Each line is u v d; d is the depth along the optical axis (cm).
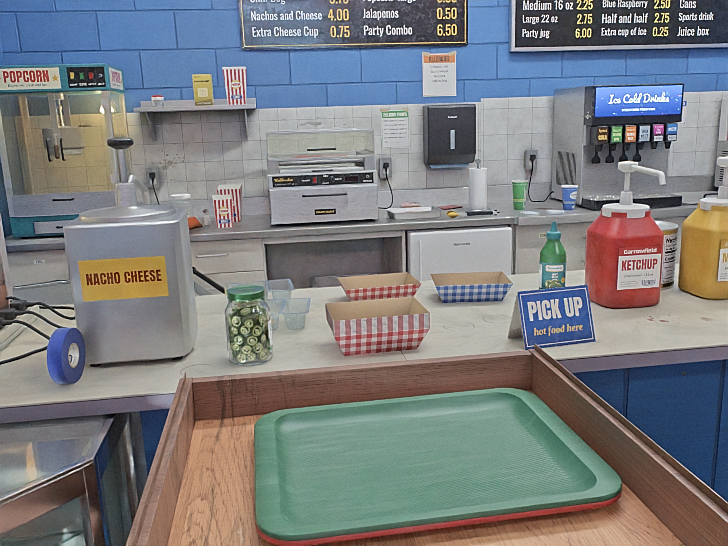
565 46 401.2
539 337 129.9
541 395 104.2
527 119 411.5
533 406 95.9
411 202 404.8
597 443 86.6
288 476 81.8
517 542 70.1
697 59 419.6
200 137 385.9
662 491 72.3
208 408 101.0
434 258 354.7
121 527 135.4
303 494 78.5
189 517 76.4
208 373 122.6
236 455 90.2
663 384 133.5
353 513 74.5
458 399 100.2
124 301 124.1
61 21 363.2
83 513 101.8
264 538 69.6
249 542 71.5
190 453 91.1
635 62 414.2
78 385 118.9
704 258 157.0
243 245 342.5
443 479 80.8
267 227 350.1
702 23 410.3
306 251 408.6
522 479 80.2
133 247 122.2
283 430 93.7
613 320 145.4
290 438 92.3
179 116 381.8
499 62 402.2
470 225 355.2
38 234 338.0
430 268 355.6
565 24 398.3
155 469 72.7
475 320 148.6
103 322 124.4
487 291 161.4
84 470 99.3
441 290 160.9
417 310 135.2
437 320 149.5
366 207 353.7
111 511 134.4
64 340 116.1
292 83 387.6
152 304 125.0
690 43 412.0
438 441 90.2
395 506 75.5
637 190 386.5
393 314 139.0
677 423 135.9
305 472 83.4
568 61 408.1
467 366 105.7
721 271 155.4
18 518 92.1
